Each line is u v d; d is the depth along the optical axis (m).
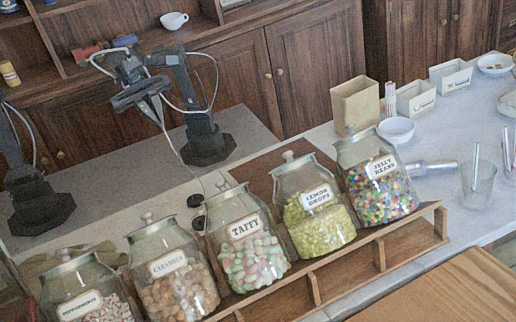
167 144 2.042
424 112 1.653
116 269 1.326
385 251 1.205
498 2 2.994
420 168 1.431
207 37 2.480
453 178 1.384
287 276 1.074
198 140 1.869
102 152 2.498
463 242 1.205
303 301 1.132
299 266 1.120
